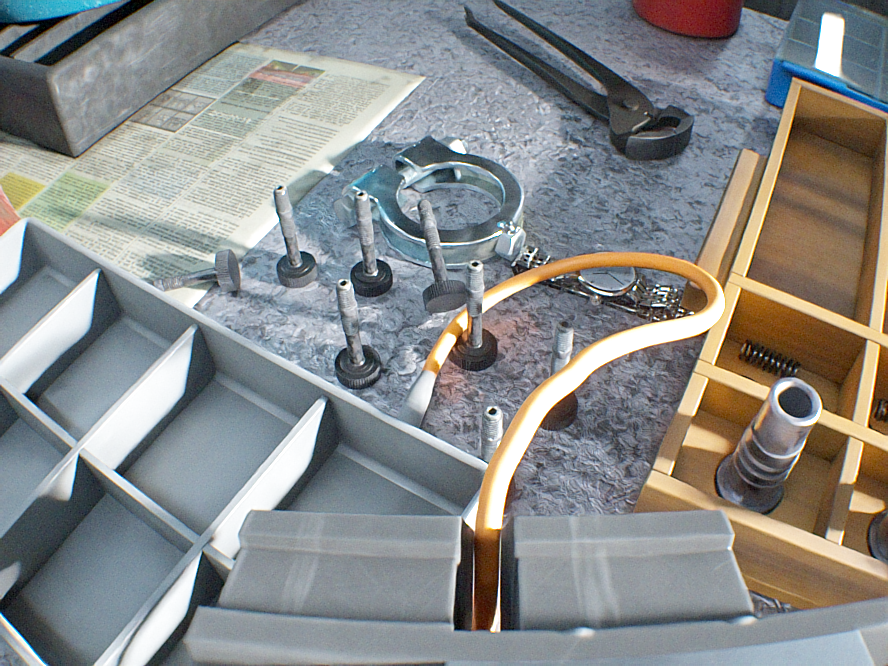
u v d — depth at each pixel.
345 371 0.276
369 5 0.500
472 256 0.314
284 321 0.302
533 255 0.312
